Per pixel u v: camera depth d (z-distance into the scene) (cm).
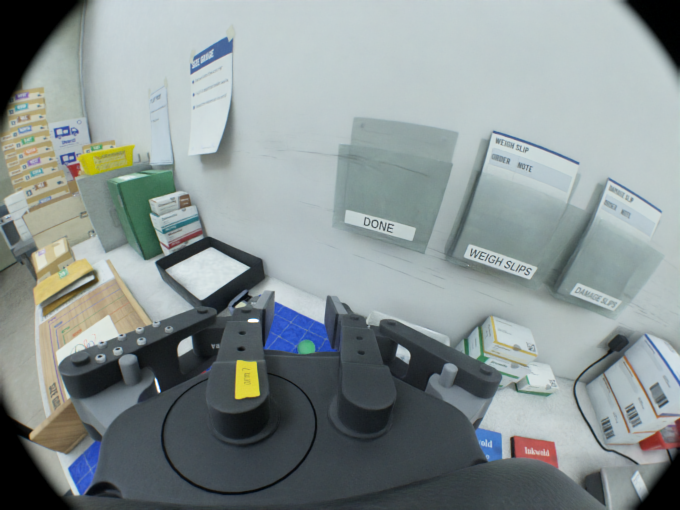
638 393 15.1
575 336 29.0
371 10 18.6
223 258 56.4
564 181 19.8
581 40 9.5
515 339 28.9
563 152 18.8
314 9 20.5
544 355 34.2
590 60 10.4
